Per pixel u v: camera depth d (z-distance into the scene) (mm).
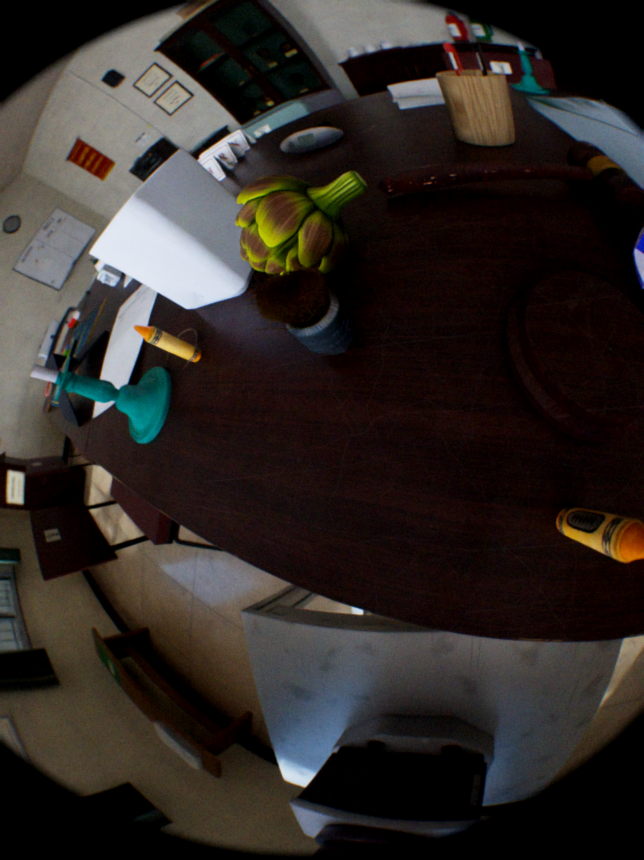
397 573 130
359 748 152
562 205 102
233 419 216
